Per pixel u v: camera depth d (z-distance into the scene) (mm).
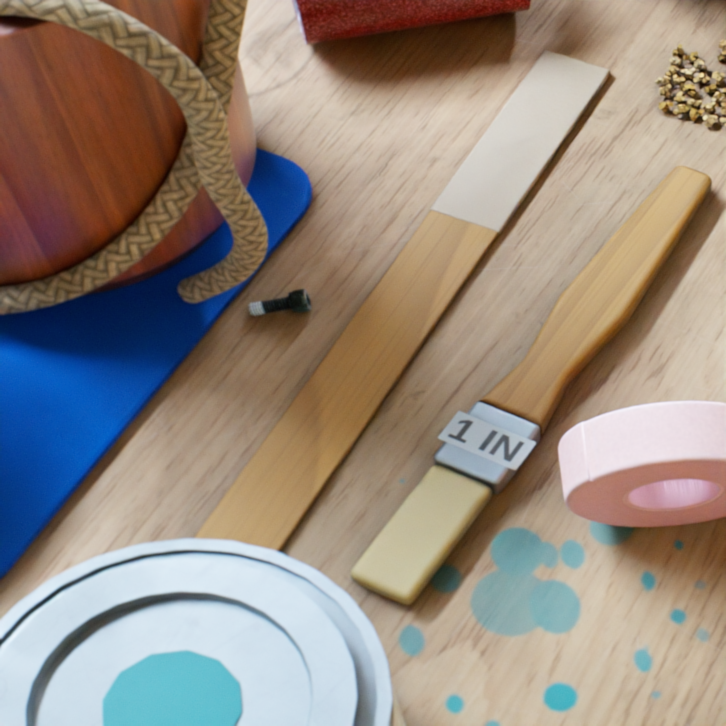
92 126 626
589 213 771
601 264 742
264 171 771
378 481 699
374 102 799
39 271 696
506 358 731
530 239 762
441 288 743
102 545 681
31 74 590
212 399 716
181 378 721
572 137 792
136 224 679
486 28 824
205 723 526
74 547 680
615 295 734
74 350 720
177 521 687
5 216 657
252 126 741
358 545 684
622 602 675
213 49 643
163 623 543
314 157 782
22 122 609
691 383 727
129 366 717
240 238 678
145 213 678
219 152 626
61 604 541
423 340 730
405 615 670
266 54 812
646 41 823
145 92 631
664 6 835
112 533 684
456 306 743
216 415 712
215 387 719
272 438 703
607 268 741
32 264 691
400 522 677
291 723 527
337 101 799
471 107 799
